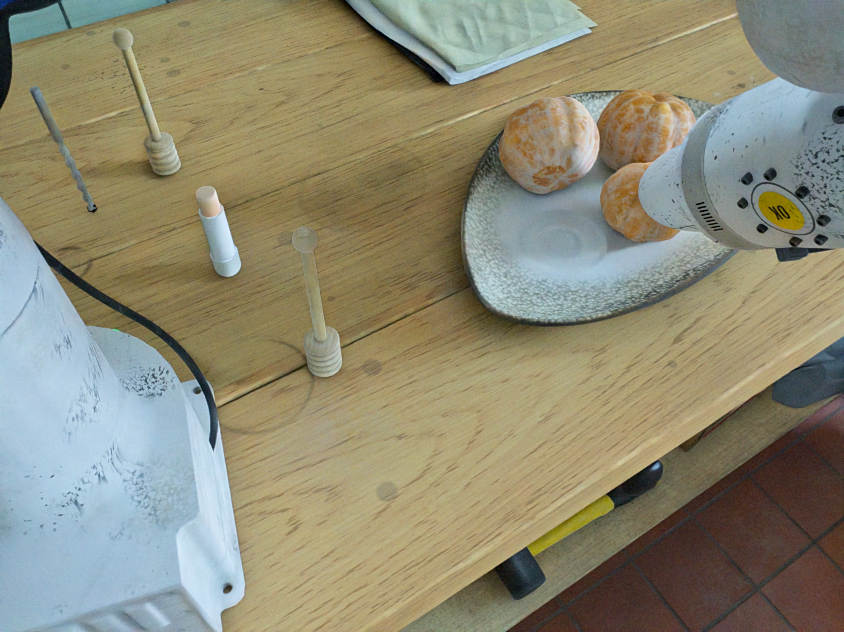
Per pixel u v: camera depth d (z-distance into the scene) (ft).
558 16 2.096
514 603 3.262
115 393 0.904
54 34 2.039
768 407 3.955
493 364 1.343
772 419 3.906
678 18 2.166
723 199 1.015
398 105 1.856
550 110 1.458
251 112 1.824
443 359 1.348
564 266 1.476
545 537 3.348
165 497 0.901
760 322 1.420
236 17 2.118
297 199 1.621
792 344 1.387
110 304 1.024
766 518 4.226
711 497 4.303
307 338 1.263
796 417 3.917
